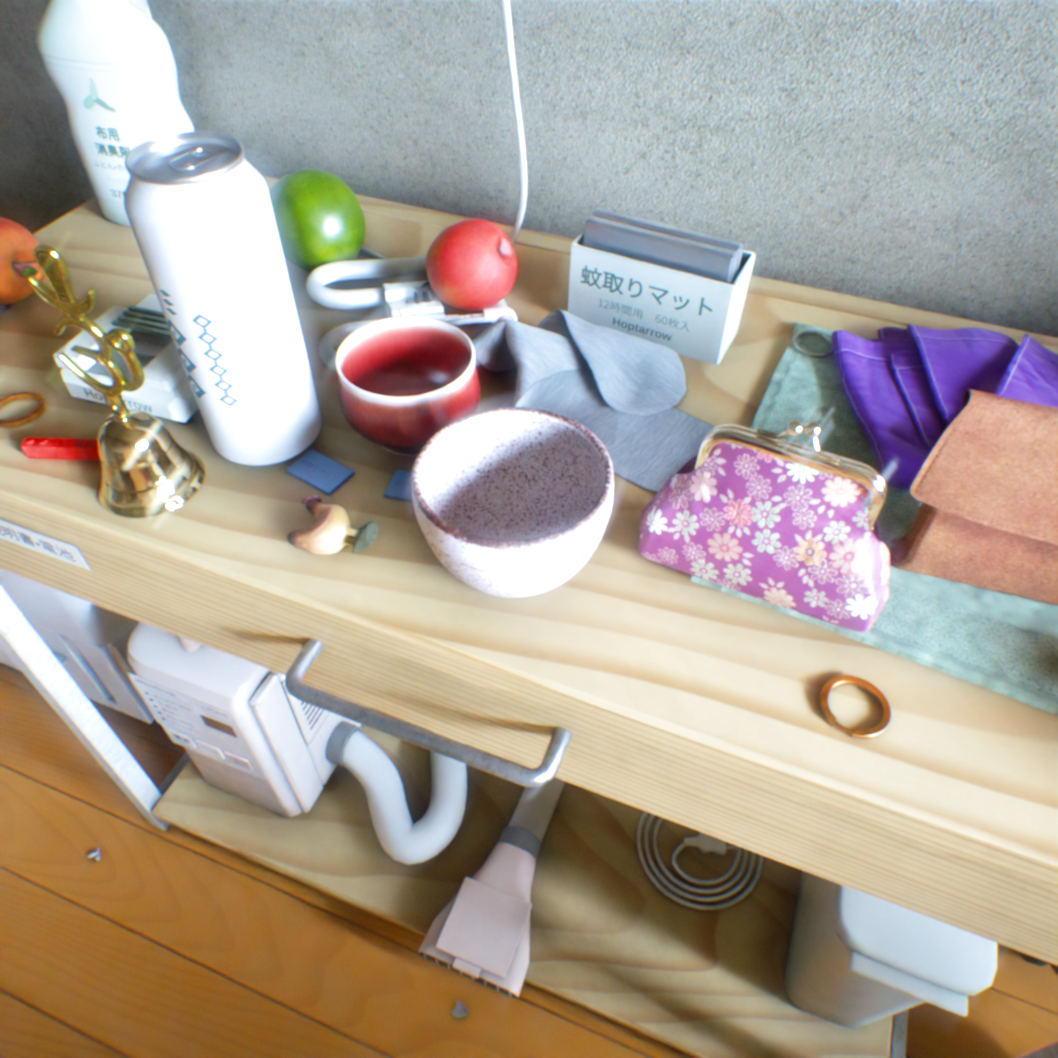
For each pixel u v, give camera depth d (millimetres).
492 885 888
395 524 450
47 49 578
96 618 928
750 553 390
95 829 1034
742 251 540
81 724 832
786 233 624
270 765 874
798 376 540
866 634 399
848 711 374
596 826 980
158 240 370
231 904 975
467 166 684
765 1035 834
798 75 547
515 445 423
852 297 615
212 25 681
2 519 534
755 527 382
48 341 562
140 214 366
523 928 864
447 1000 909
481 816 986
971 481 369
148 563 451
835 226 607
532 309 598
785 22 529
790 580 388
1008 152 533
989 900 407
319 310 593
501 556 352
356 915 968
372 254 640
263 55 683
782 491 368
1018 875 382
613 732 430
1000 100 515
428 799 1000
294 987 916
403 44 632
